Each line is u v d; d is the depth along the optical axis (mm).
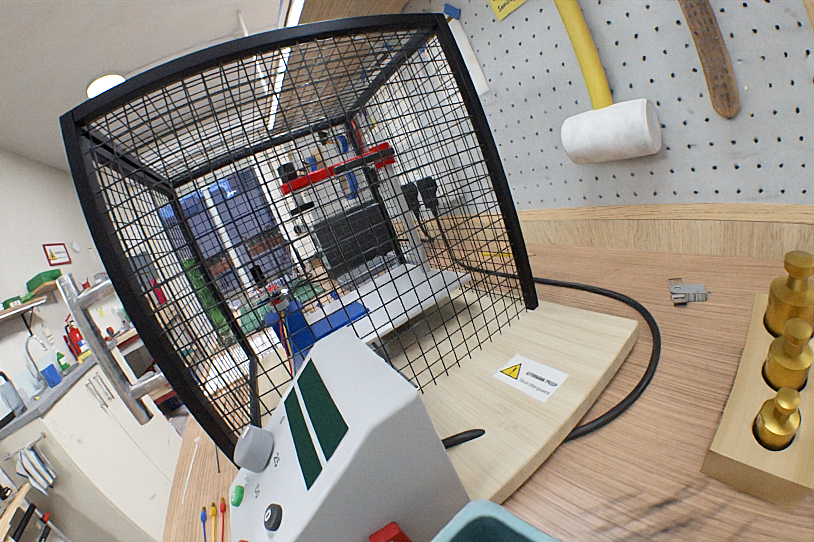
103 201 124
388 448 92
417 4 418
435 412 196
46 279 1144
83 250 1925
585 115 260
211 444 269
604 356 174
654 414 135
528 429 152
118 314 2189
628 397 151
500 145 448
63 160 1688
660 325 195
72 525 540
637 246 317
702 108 183
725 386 116
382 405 96
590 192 349
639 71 222
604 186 327
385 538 89
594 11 223
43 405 581
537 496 129
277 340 493
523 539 57
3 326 759
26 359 869
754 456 61
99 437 830
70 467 592
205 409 145
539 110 356
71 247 1726
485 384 203
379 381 110
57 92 1021
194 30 1435
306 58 513
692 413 118
